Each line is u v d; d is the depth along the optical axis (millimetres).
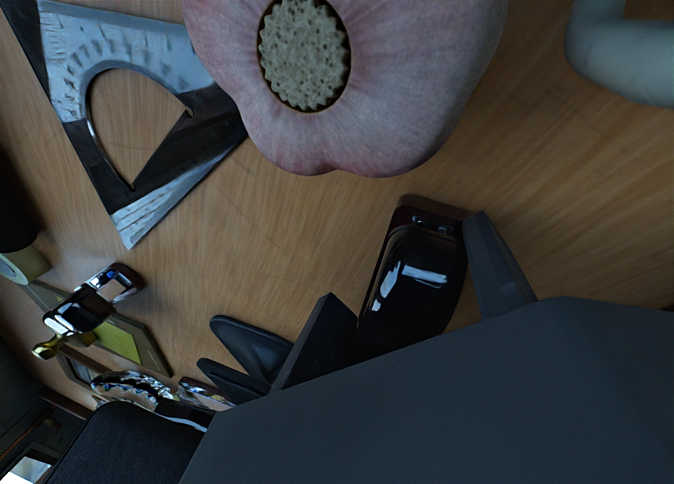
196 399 340
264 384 199
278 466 50
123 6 103
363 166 54
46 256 260
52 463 1368
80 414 847
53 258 258
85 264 245
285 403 62
